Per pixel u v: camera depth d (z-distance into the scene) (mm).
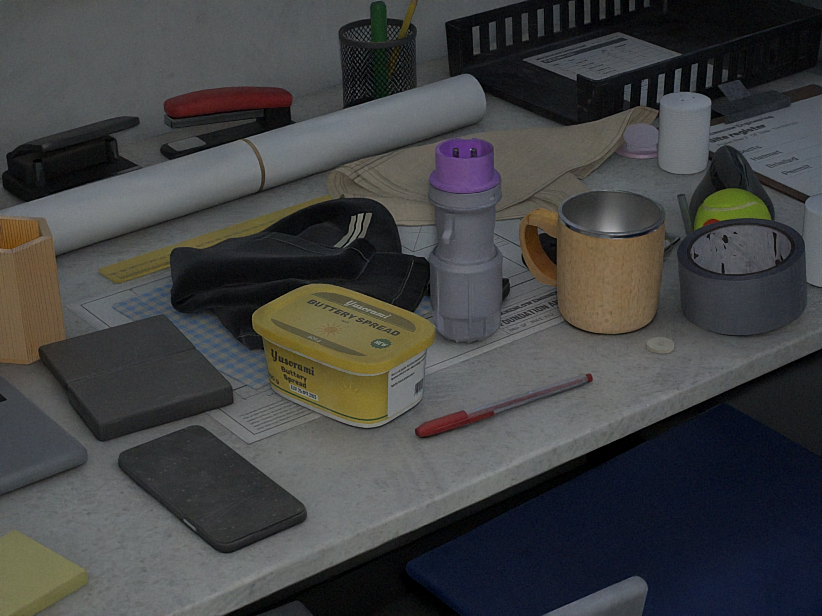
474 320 1452
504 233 1658
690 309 1486
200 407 1377
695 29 2151
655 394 1388
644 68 1860
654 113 1839
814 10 2016
